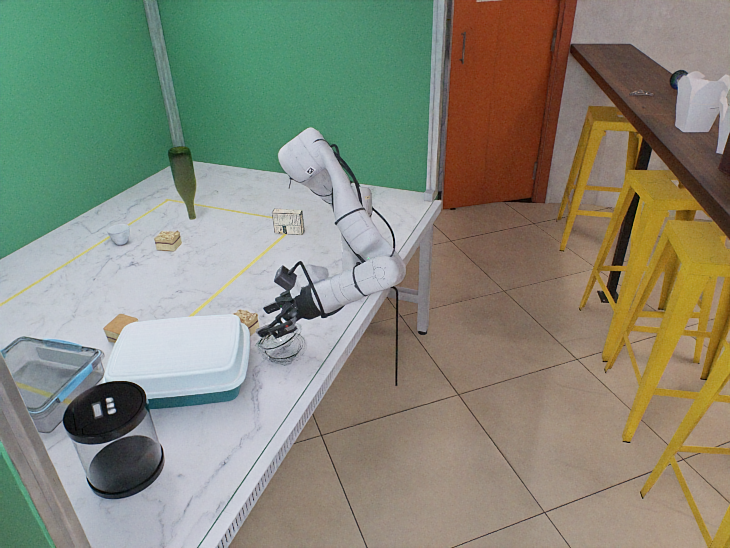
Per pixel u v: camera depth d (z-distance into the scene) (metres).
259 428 1.312
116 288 1.829
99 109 2.288
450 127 3.573
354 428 2.244
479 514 1.911
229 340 1.409
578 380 2.447
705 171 1.698
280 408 1.364
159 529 1.099
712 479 2.008
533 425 2.237
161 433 1.306
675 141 1.923
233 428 1.314
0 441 0.630
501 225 3.679
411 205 2.306
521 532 1.852
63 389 1.319
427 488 2.002
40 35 1.993
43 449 0.688
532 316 2.842
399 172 2.405
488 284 3.097
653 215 2.215
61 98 2.116
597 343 2.654
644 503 1.933
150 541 1.078
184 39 2.463
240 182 2.547
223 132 2.634
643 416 2.265
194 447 1.269
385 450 2.148
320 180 1.360
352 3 2.124
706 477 2.016
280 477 2.055
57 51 2.066
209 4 2.338
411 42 2.117
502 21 3.312
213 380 1.329
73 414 1.124
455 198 3.849
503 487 1.999
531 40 3.414
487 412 2.301
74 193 2.248
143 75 2.476
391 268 1.172
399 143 2.338
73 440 1.081
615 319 2.446
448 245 3.473
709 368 2.393
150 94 2.535
